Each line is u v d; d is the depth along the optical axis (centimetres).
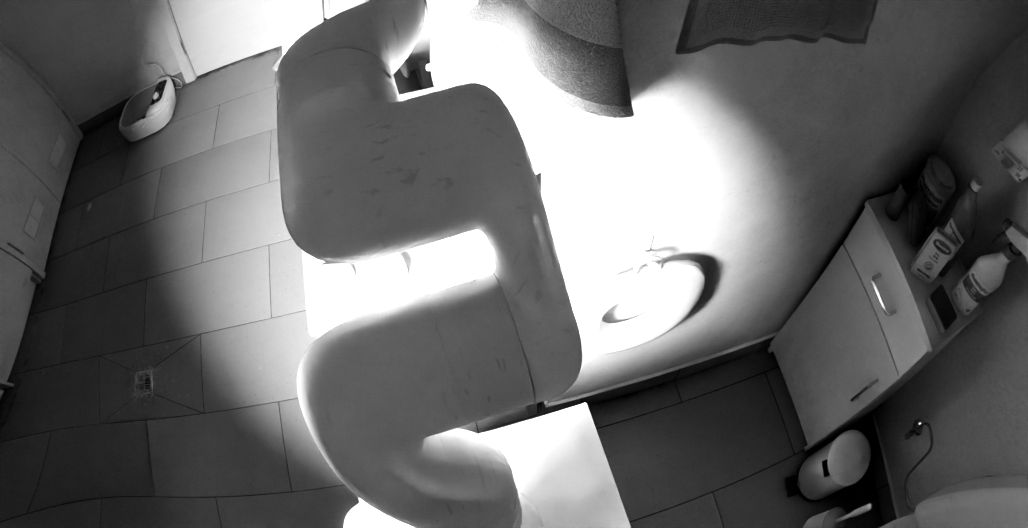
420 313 33.5
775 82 73.5
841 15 52.7
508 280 34.1
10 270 174.1
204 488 152.5
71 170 233.6
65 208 218.7
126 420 162.4
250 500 152.1
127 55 224.6
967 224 84.3
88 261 200.4
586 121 69.4
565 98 55.7
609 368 149.7
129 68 232.0
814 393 146.6
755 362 175.0
